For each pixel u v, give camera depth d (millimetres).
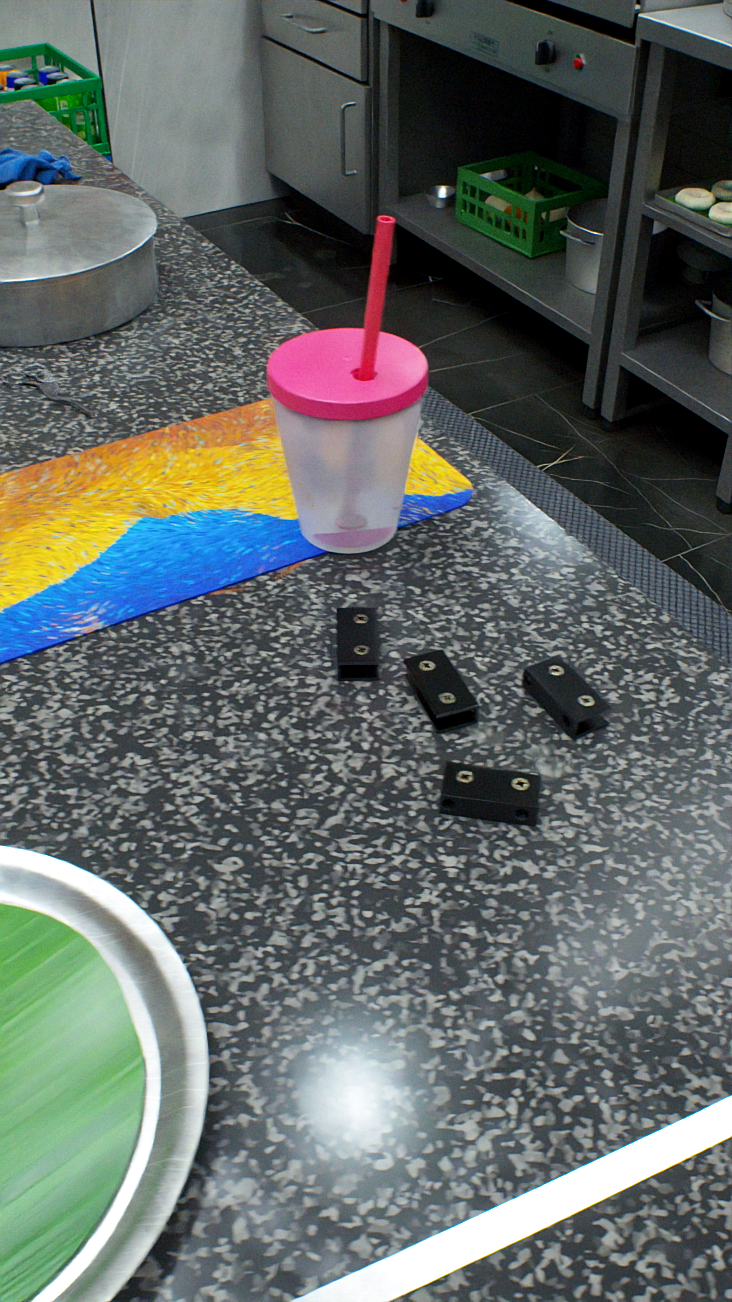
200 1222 470
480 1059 525
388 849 615
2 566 795
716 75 2306
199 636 743
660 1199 477
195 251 1195
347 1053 528
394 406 723
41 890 583
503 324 3080
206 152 3549
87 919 572
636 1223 470
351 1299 443
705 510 2441
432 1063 524
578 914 584
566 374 2877
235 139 3571
